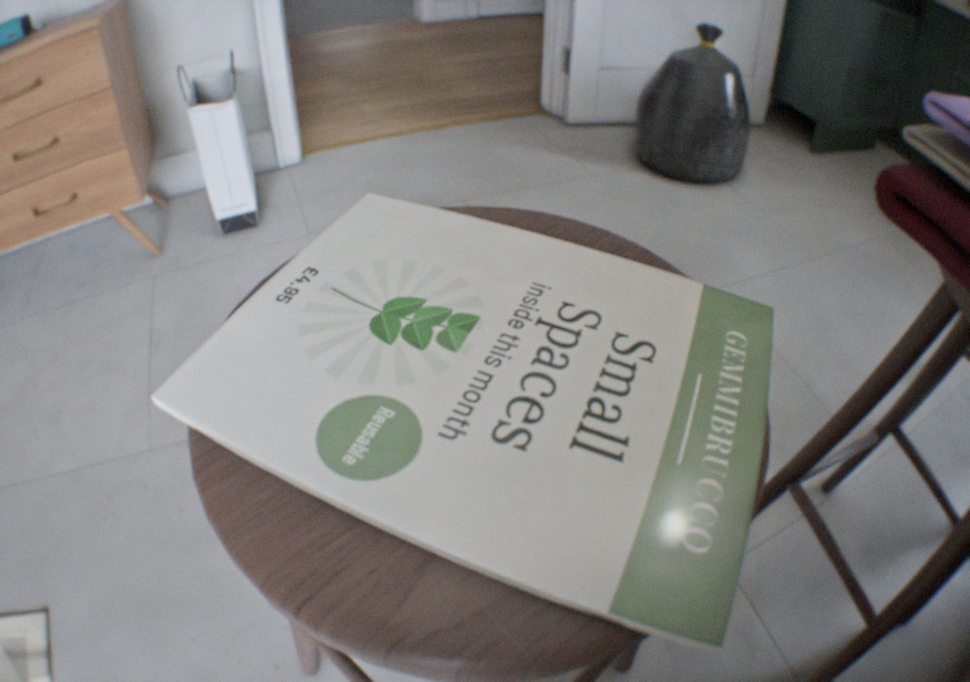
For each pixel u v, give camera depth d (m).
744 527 0.213
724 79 1.549
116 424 1.077
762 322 0.304
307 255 0.356
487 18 3.438
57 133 1.126
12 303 1.393
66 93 1.076
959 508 0.825
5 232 1.209
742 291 1.352
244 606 0.813
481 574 0.213
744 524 0.214
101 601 0.790
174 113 1.610
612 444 0.249
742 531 0.211
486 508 0.228
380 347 0.296
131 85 1.342
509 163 1.832
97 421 1.081
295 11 3.950
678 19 1.822
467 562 0.213
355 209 0.394
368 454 0.248
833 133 1.990
